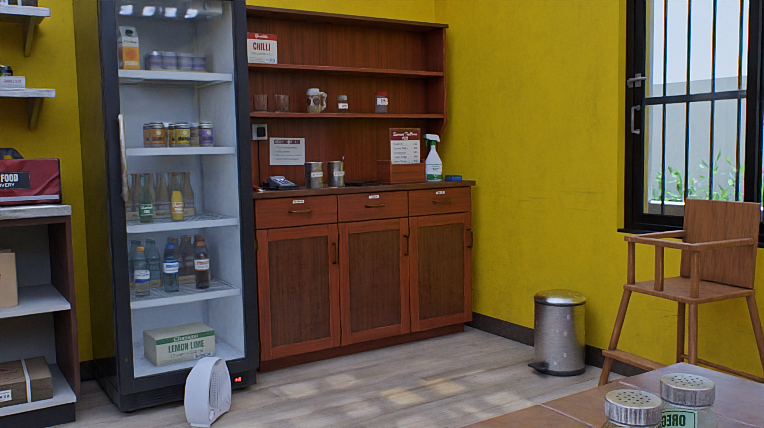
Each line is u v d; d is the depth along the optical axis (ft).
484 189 13.358
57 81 10.627
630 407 2.203
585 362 11.484
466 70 13.581
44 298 9.580
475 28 13.280
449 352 12.271
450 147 14.155
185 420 9.412
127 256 9.292
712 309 9.542
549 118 11.836
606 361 9.052
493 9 12.827
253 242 10.228
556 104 11.683
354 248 11.976
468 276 13.354
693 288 8.040
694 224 9.183
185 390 9.147
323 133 12.997
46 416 9.252
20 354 10.510
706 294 8.228
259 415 9.538
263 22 12.225
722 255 8.799
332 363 11.776
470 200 13.261
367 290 12.172
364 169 13.525
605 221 10.979
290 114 11.978
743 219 8.556
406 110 13.964
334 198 11.677
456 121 13.940
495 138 13.005
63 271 9.522
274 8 11.646
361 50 13.320
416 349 12.492
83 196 10.930
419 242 12.708
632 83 10.579
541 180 12.084
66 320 9.579
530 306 12.510
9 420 9.017
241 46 9.940
